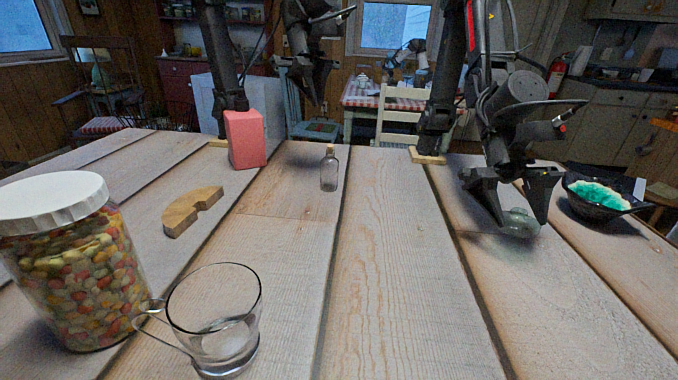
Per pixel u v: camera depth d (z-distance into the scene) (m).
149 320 0.340
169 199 0.572
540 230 0.542
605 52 3.020
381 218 0.551
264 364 0.303
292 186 0.643
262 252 0.452
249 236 0.485
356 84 2.687
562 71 3.035
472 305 0.383
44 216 0.231
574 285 0.423
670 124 1.897
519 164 0.441
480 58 0.498
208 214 0.534
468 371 0.307
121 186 0.606
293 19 0.547
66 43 2.152
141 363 0.297
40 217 0.229
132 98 2.149
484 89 0.493
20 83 2.262
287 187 0.638
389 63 2.225
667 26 2.895
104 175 0.644
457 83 0.687
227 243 0.467
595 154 2.997
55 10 2.468
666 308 0.393
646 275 0.449
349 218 0.546
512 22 0.497
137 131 0.904
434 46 3.170
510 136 0.456
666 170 1.898
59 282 0.255
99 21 2.888
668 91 2.658
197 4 0.685
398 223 0.539
